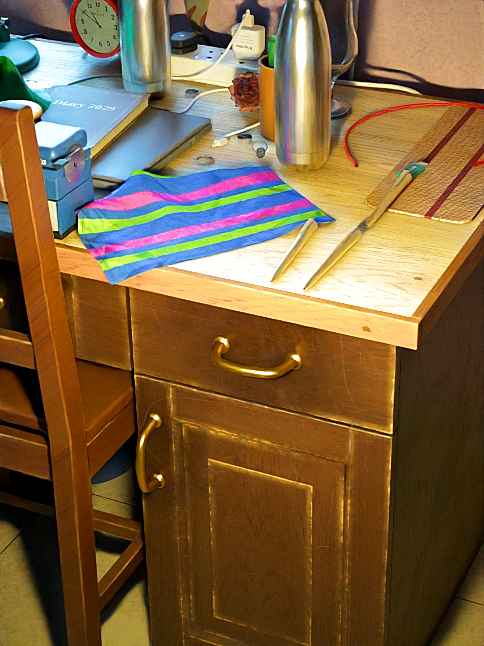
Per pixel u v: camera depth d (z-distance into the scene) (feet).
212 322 5.409
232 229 5.508
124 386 6.039
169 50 6.633
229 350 5.435
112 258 5.316
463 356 6.035
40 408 5.906
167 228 5.514
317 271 5.148
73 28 7.107
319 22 5.669
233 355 5.438
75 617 6.121
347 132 6.289
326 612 5.874
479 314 6.143
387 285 5.114
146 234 5.484
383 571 5.613
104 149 6.033
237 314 5.339
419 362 5.425
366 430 5.338
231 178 5.860
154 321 5.530
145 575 7.206
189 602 6.209
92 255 5.351
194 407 5.646
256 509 5.759
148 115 6.358
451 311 5.704
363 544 5.593
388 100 6.648
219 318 5.385
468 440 6.439
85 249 5.399
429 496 5.992
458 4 6.717
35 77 6.997
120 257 5.326
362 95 6.708
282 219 5.576
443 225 5.519
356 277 5.170
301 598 5.880
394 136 6.280
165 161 6.016
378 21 6.933
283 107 5.824
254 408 5.515
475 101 6.906
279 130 5.895
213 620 6.180
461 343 5.958
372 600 5.709
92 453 5.854
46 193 5.127
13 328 5.875
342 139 6.261
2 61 6.196
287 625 5.988
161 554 6.113
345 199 5.735
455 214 5.575
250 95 6.440
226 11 7.268
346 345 5.189
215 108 6.601
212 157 6.093
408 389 5.362
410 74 6.989
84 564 5.989
